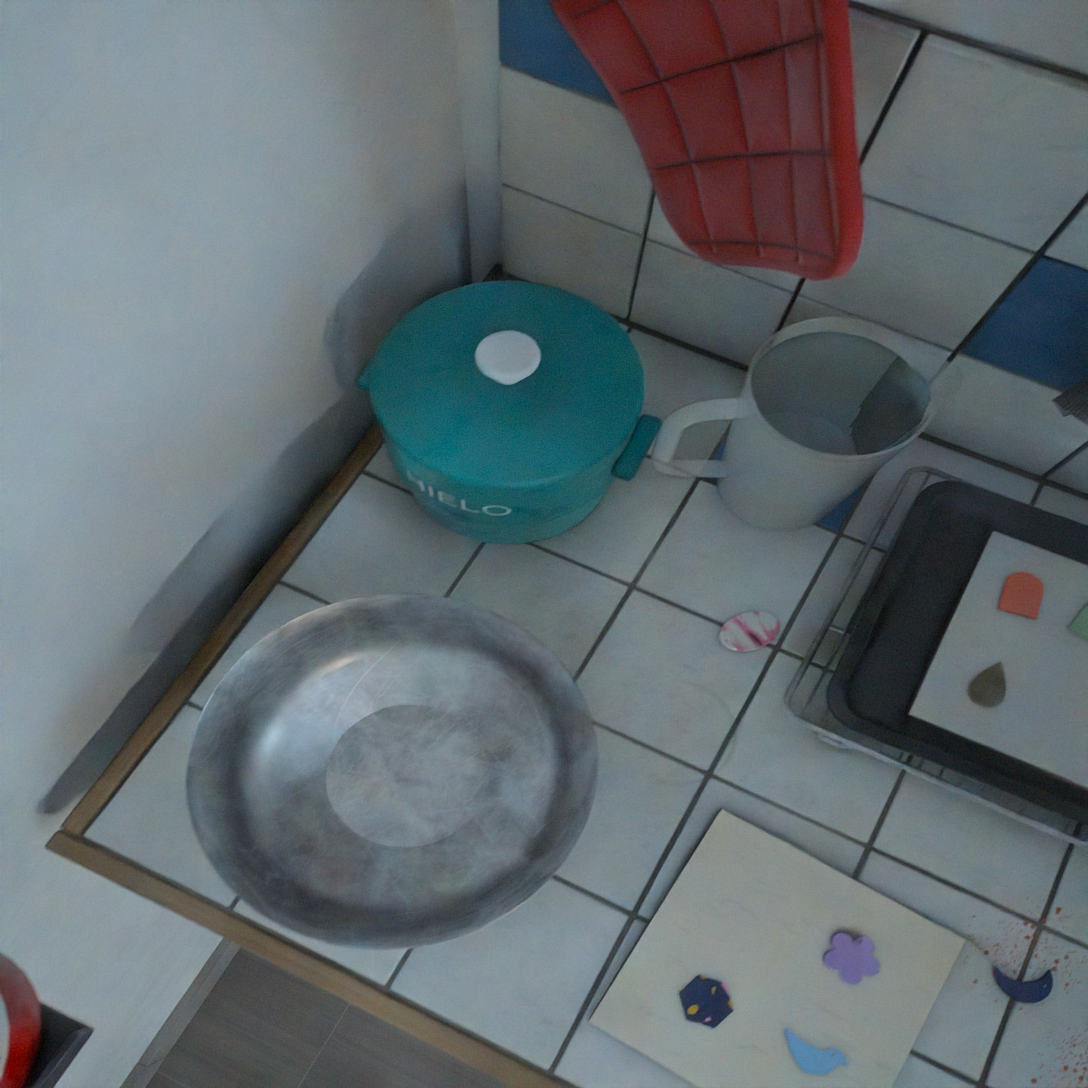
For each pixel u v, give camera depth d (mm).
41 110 368
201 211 476
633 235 681
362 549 705
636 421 599
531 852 599
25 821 645
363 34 520
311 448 728
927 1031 599
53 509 495
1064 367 619
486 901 577
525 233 731
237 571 726
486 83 629
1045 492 728
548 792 619
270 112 484
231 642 680
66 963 847
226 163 474
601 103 589
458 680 654
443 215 721
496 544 707
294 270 577
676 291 715
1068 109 470
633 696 669
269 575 696
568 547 707
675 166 564
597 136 612
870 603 655
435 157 663
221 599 728
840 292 643
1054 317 586
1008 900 626
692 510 719
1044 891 628
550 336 611
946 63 475
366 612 618
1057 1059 595
